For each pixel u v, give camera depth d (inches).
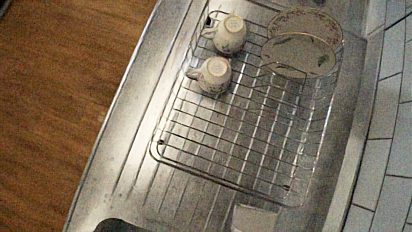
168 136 20.77
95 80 57.65
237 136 20.96
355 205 17.38
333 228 18.44
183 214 19.82
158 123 16.90
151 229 19.52
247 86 20.73
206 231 19.64
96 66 58.26
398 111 16.08
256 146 20.99
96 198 19.78
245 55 22.41
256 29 22.80
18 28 59.53
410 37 16.62
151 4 61.61
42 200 52.26
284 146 20.94
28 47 58.64
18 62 57.85
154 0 61.84
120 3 61.44
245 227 18.96
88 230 19.28
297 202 20.26
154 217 19.70
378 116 18.30
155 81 21.70
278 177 20.59
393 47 18.73
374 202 15.33
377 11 22.86
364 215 15.84
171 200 19.99
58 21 60.12
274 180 20.41
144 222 19.60
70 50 58.79
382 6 22.04
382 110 18.02
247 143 21.01
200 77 19.41
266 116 21.48
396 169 14.42
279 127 21.34
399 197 13.22
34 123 55.32
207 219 19.74
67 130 55.35
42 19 60.13
